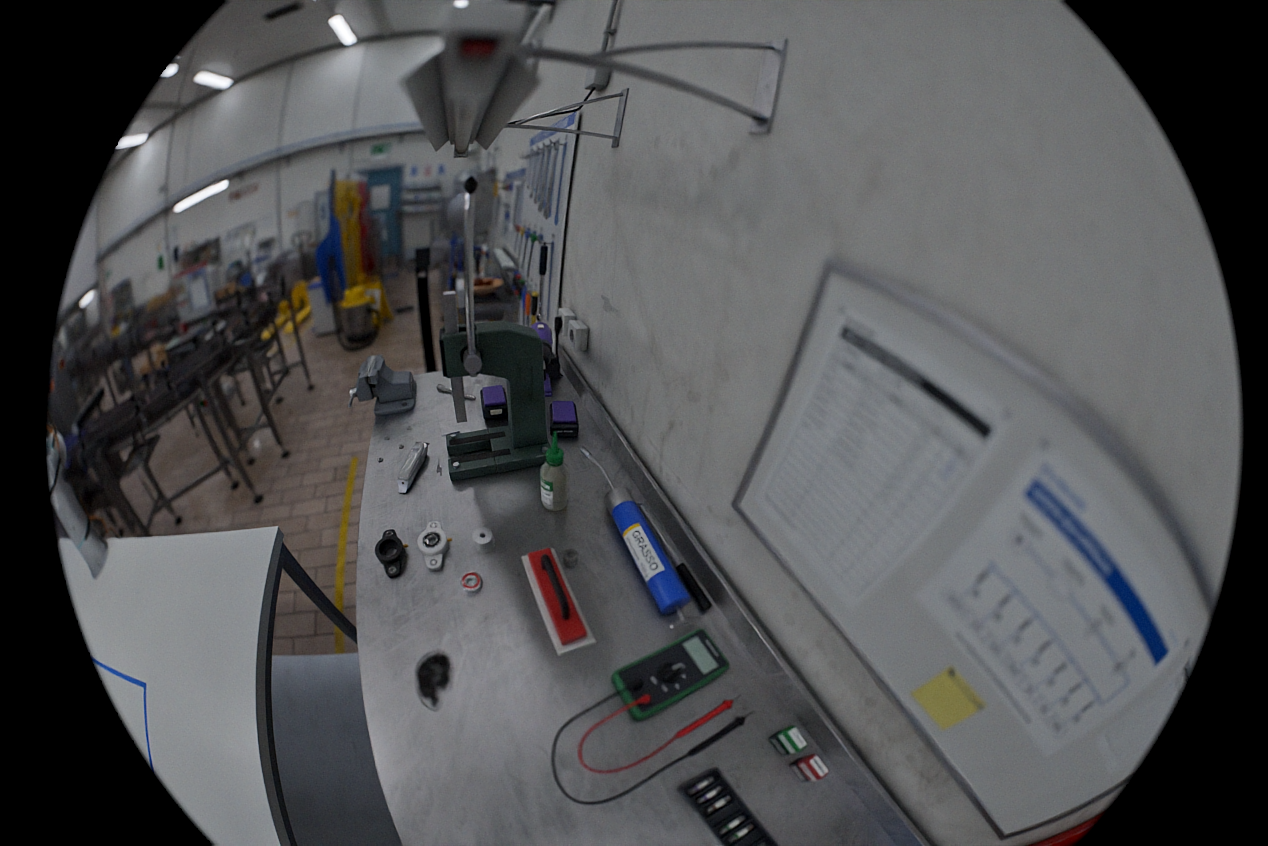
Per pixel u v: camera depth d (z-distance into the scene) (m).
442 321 3.714
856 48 0.200
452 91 0.176
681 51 0.430
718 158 0.447
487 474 0.772
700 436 0.619
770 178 0.379
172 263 2.134
